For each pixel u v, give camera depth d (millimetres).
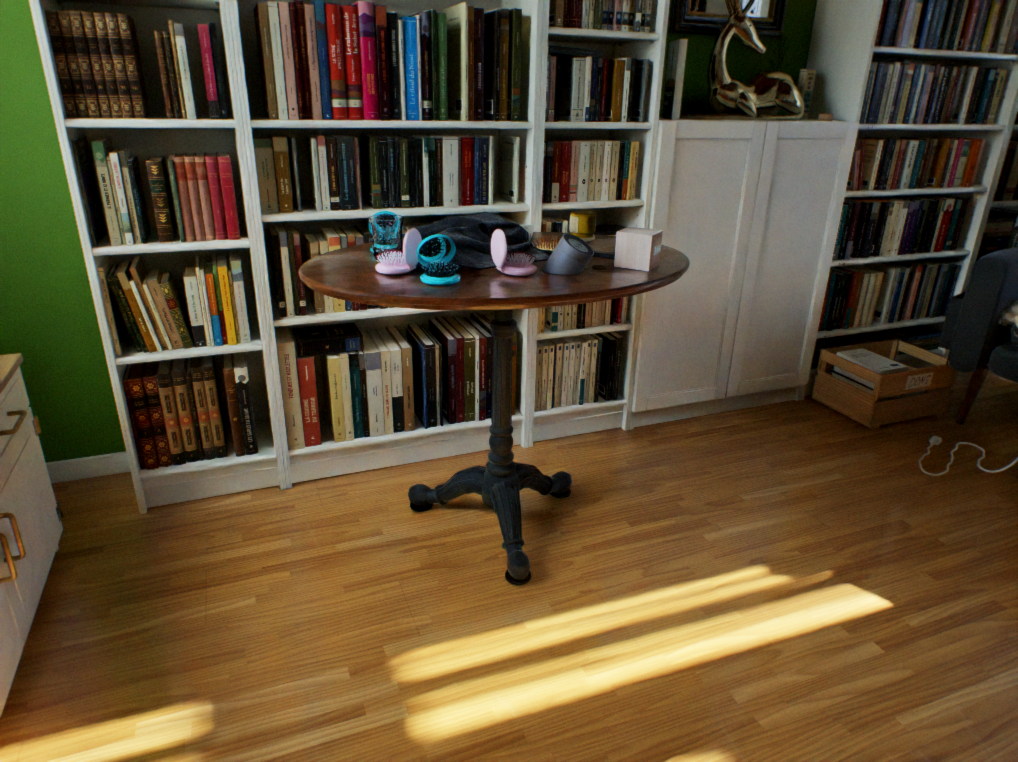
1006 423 2645
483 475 1899
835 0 2419
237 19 1627
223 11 1611
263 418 2280
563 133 2309
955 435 2541
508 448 1846
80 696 1379
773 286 2519
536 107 1968
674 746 1301
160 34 1612
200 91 1882
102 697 1378
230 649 1503
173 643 1515
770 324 2581
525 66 1985
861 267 2855
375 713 1356
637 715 1365
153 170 1705
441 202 2006
